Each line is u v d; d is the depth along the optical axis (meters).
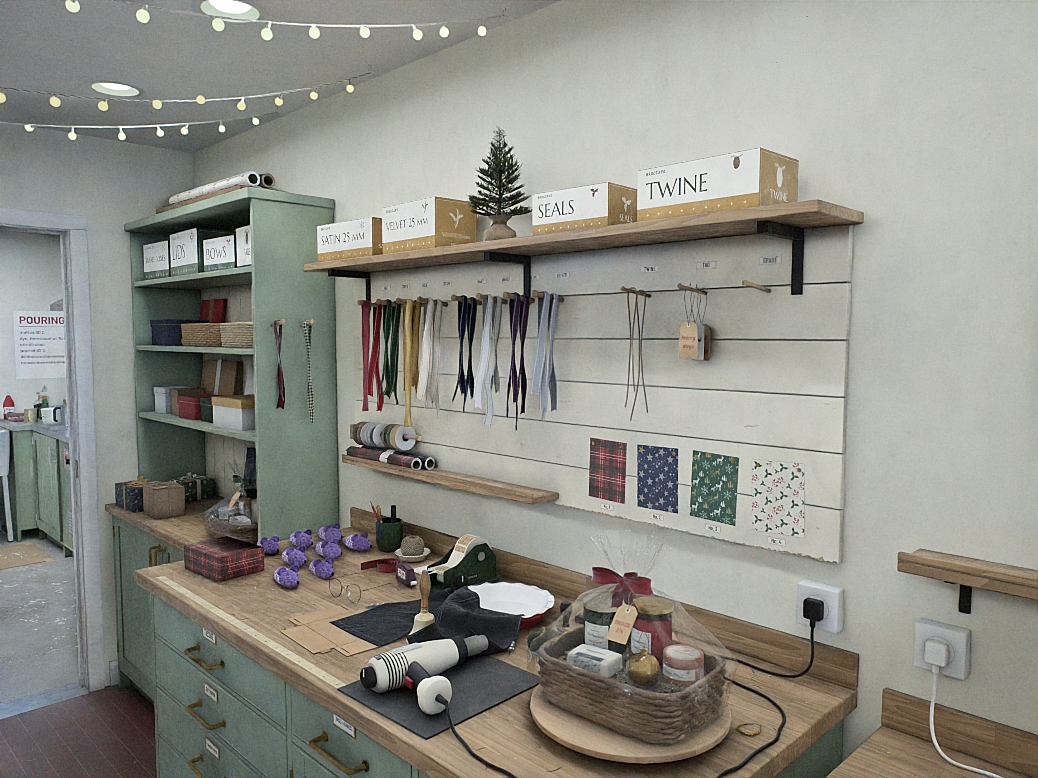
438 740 1.308
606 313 1.881
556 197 1.769
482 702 1.436
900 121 1.401
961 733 1.362
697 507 1.724
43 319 6.447
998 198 1.297
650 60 1.777
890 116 1.412
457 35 2.190
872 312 1.453
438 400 2.296
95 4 1.988
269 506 2.651
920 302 1.392
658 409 1.787
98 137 3.332
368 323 2.478
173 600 2.043
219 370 3.420
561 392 2.001
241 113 2.967
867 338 1.462
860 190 1.457
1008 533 1.312
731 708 1.422
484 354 2.084
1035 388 1.274
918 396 1.403
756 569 1.653
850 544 1.506
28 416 5.885
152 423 3.486
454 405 2.313
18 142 3.129
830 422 1.500
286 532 2.702
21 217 3.137
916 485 1.413
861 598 1.496
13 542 5.874
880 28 1.417
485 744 1.296
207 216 2.946
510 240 1.850
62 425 5.614
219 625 1.838
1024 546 1.296
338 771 1.546
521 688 1.493
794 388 1.549
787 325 1.552
